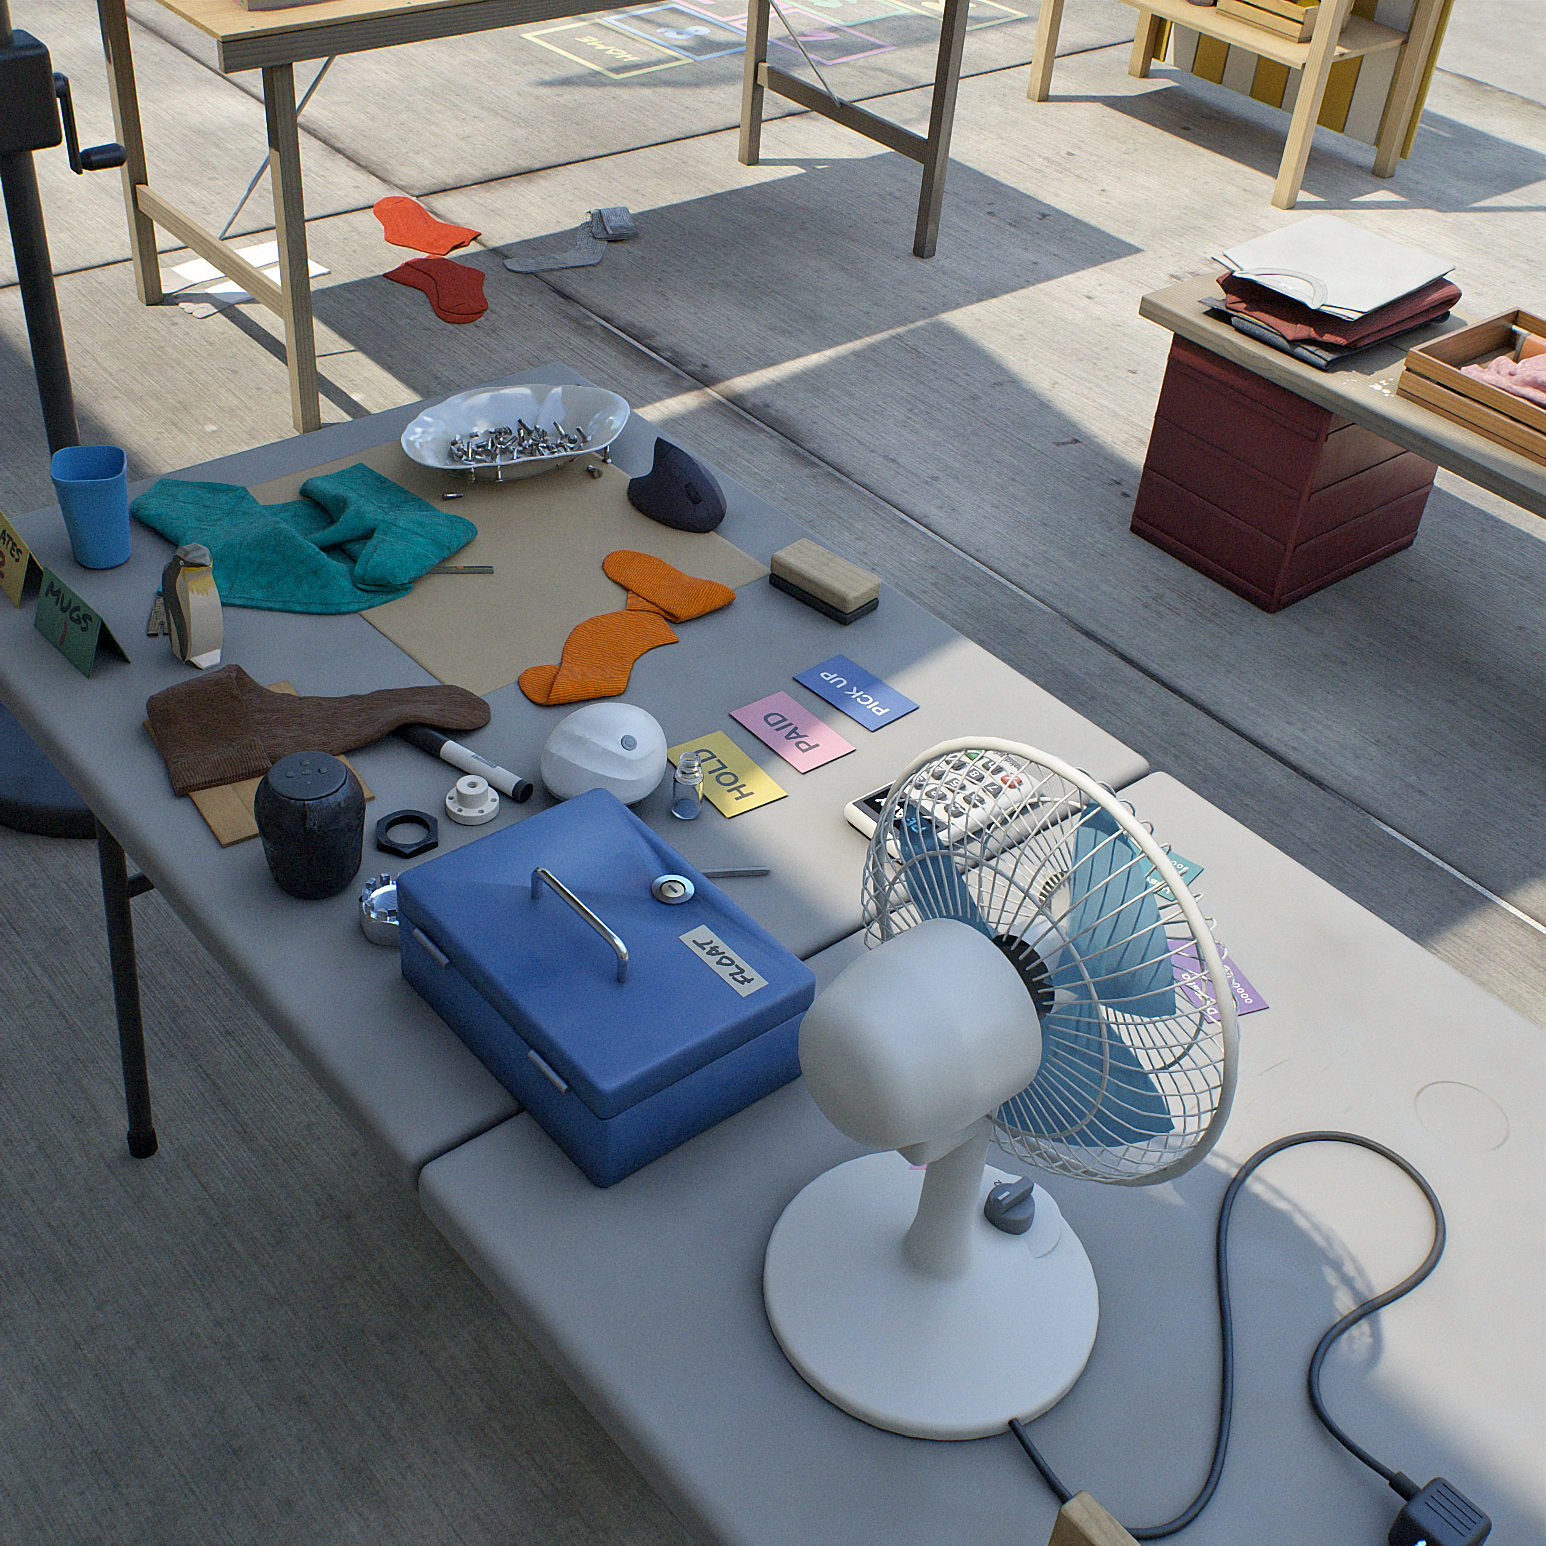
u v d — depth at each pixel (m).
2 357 3.594
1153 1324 1.189
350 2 3.083
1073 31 5.711
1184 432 3.231
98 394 3.512
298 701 1.600
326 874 1.406
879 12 5.708
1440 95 5.507
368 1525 1.826
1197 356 3.155
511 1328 2.011
